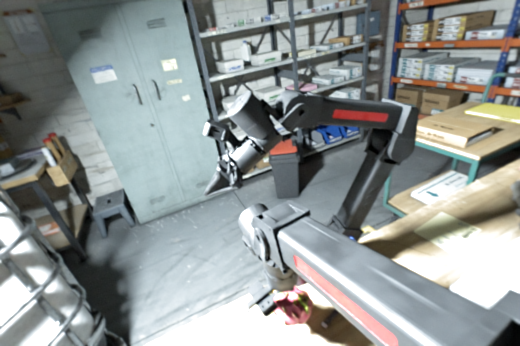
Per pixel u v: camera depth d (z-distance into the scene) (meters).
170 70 2.035
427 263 0.667
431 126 1.396
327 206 2.227
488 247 0.679
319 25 2.891
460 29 2.630
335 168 2.755
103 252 2.186
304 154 2.930
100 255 2.159
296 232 0.290
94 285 1.883
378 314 0.178
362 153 2.944
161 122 2.162
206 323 0.625
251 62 2.469
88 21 1.726
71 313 1.072
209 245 2.048
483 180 0.916
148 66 1.965
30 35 1.998
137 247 2.170
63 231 1.973
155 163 2.278
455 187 1.760
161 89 2.063
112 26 1.786
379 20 3.073
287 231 0.297
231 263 1.850
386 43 3.345
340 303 0.224
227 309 0.648
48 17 1.642
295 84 2.536
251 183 2.771
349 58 2.964
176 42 1.976
